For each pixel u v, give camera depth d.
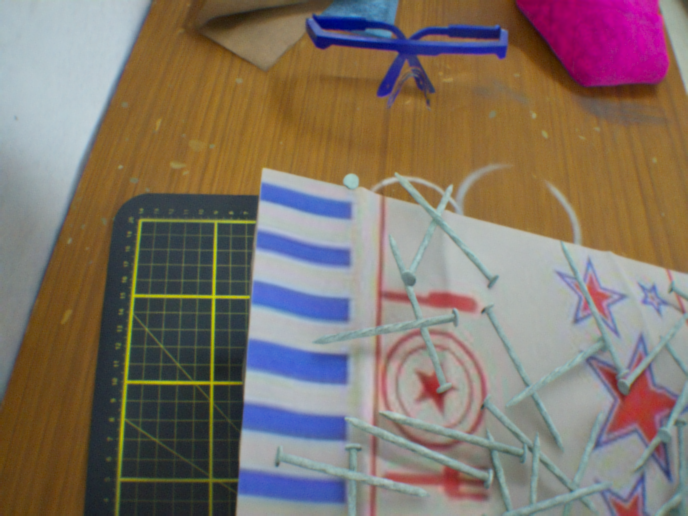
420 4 0.612
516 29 0.615
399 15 0.599
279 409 0.282
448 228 0.321
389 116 0.529
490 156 0.523
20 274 0.389
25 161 0.374
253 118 0.508
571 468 0.294
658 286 0.364
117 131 0.483
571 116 0.564
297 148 0.498
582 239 0.494
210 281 0.427
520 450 0.286
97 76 0.474
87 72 0.452
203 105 0.508
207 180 0.471
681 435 0.298
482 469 0.287
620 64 0.573
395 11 0.593
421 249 0.312
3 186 0.349
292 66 0.543
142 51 0.530
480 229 0.342
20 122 0.359
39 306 0.403
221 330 0.410
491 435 0.295
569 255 0.335
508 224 0.490
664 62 0.590
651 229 0.511
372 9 0.590
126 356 0.392
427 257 0.326
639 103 0.590
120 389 0.381
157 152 0.478
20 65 0.346
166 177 0.468
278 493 0.270
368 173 0.496
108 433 0.366
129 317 0.405
